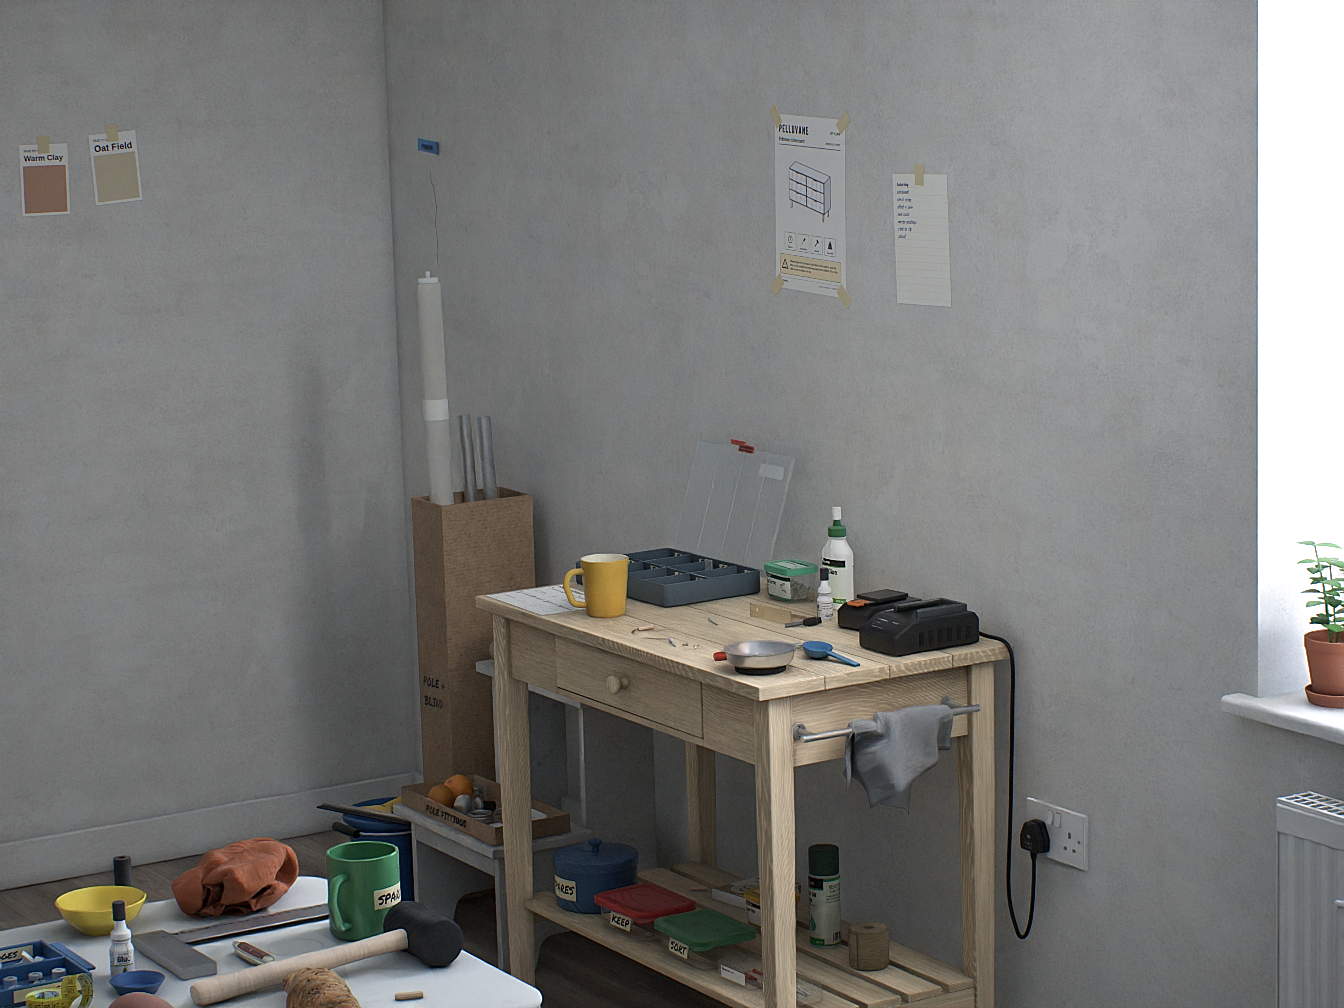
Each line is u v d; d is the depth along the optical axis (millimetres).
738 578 5510
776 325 5588
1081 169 4829
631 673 5222
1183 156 4629
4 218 6358
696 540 5896
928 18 5113
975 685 5067
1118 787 4921
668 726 5148
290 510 6767
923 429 5250
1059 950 5095
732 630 5244
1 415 6407
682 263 5829
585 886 5554
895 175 5235
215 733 6741
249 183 6623
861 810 5532
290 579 6787
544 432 6340
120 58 6443
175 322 6577
